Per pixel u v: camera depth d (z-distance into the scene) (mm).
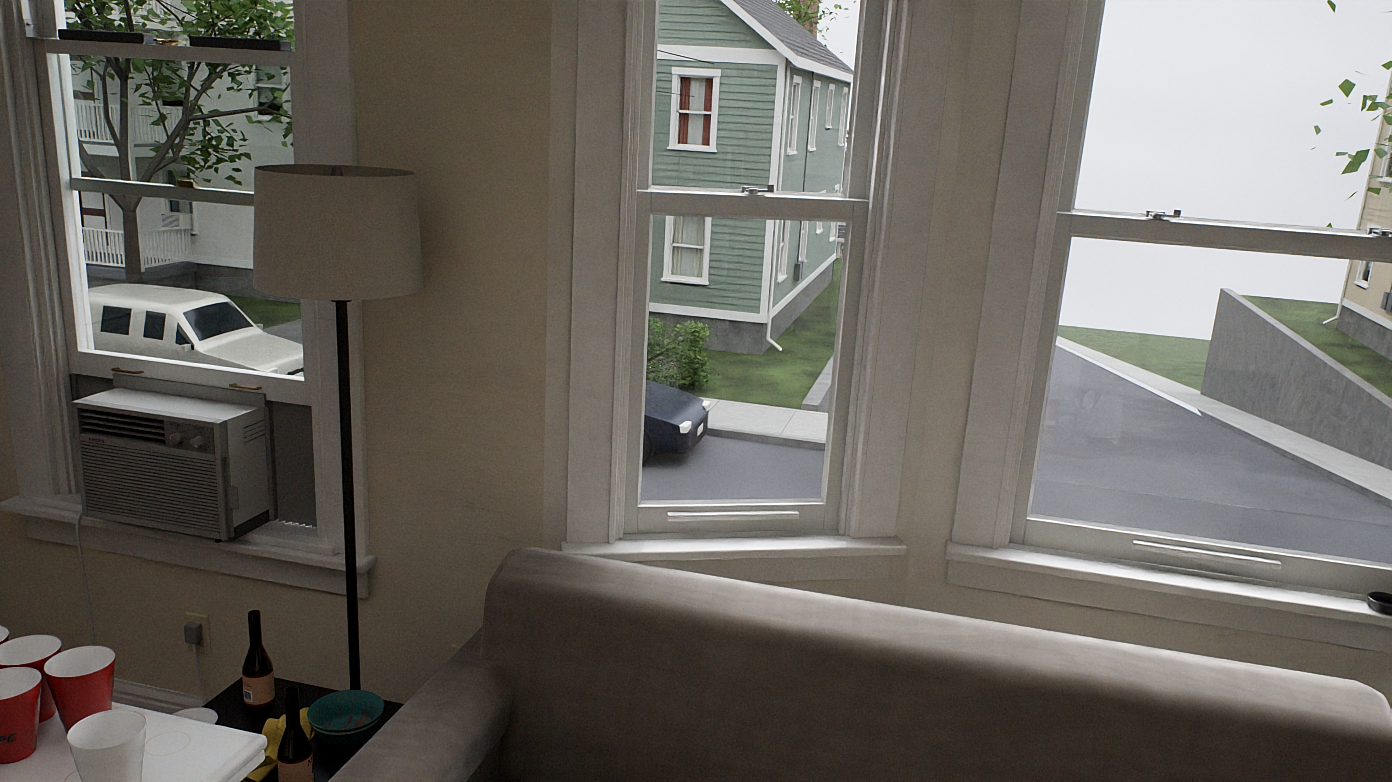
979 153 2350
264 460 2617
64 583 2843
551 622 2138
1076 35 2242
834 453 2541
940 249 2417
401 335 2397
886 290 2401
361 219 1990
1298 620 2414
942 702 1964
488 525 2465
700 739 2076
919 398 2512
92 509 2593
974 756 1954
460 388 2393
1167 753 1876
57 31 2507
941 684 1963
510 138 2215
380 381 2441
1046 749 1924
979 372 2452
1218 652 2495
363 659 2655
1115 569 2469
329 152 2305
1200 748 1863
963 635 2021
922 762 1977
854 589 2625
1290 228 2305
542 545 2442
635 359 2387
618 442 2405
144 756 1633
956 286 2434
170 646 2805
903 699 1980
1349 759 1809
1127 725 1890
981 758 1952
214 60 2380
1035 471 2538
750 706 2049
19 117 2507
